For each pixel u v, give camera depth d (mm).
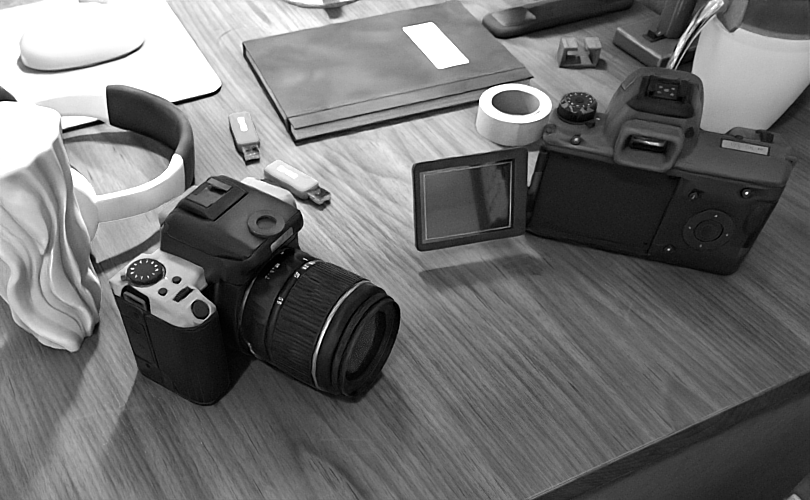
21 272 398
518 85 583
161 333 393
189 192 416
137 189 491
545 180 477
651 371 442
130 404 436
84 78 630
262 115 601
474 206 477
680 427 419
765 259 494
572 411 427
